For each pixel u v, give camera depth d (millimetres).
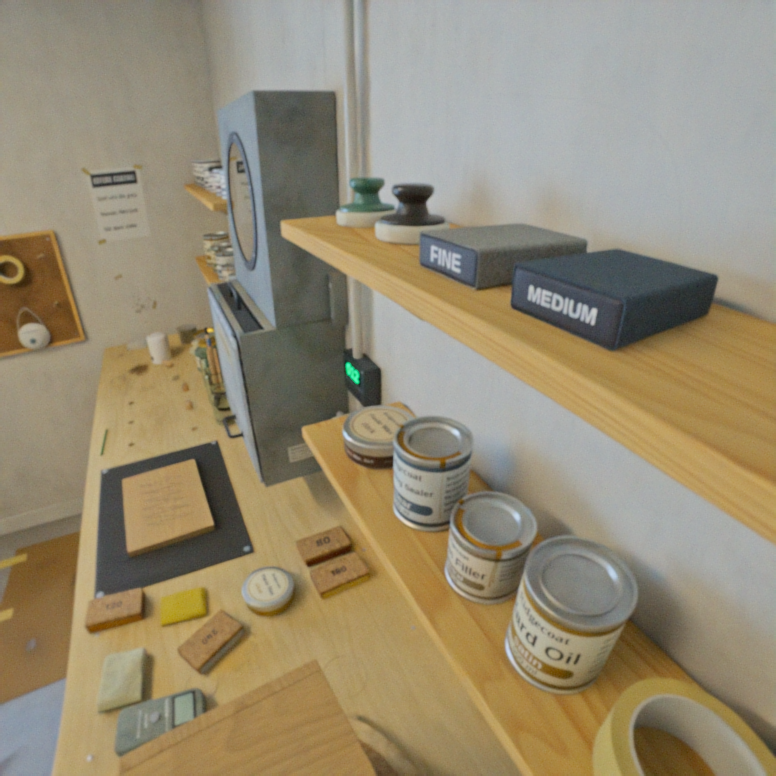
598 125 316
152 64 1621
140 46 1577
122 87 1609
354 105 623
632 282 213
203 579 913
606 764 267
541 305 232
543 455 465
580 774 285
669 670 345
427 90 491
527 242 292
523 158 393
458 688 717
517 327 228
